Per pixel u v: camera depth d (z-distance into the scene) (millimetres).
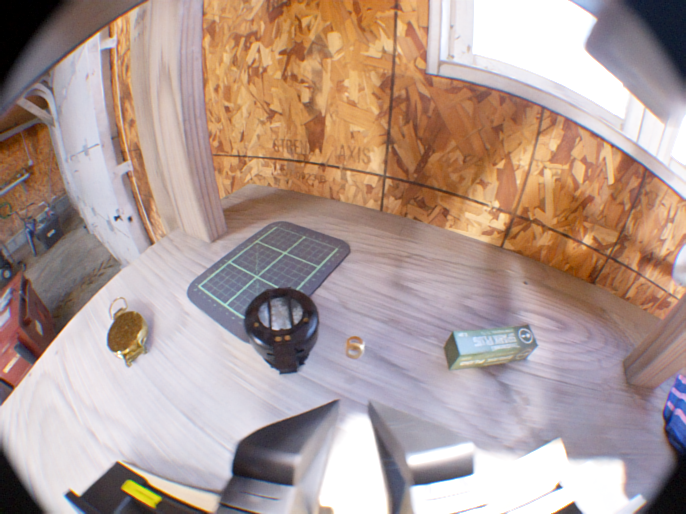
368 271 290
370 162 366
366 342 219
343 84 303
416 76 257
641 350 131
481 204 325
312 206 409
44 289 1363
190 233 335
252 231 349
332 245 321
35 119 1372
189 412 154
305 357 203
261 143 425
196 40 163
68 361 148
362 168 378
